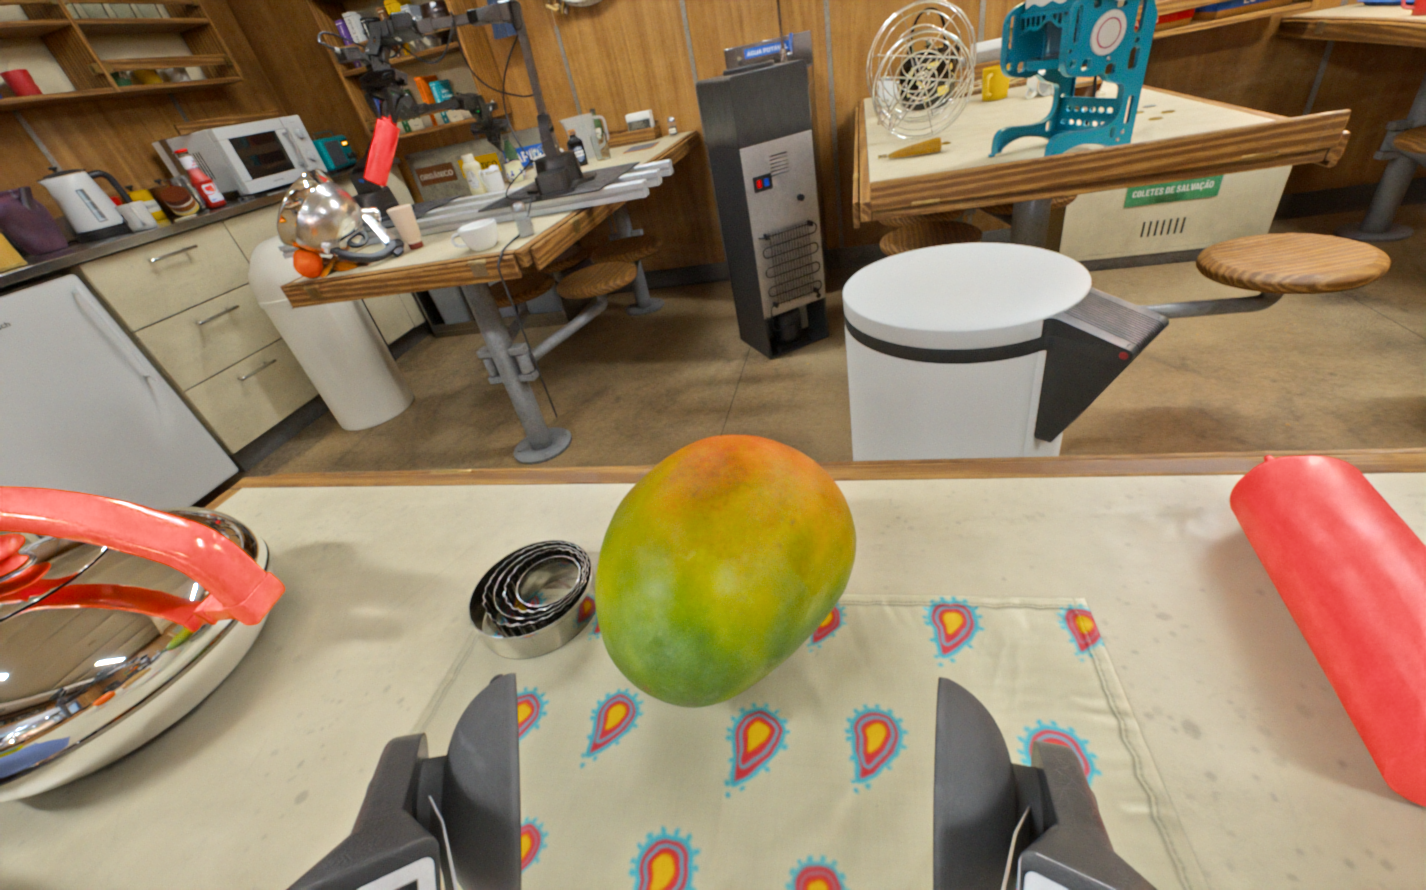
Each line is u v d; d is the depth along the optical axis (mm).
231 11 2835
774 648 262
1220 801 235
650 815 270
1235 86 2229
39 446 1725
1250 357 1697
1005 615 322
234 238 2272
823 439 1767
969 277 837
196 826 311
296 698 369
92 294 1888
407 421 2435
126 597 335
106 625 323
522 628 355
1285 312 1857
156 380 1971
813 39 2415
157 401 2007
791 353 2275
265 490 606
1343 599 247
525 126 2867
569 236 1493
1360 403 1456
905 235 1812
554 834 271
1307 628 260
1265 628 289
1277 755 244
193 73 2657
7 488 317
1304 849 218
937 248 972
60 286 1781
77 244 2078
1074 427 1589
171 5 2547
